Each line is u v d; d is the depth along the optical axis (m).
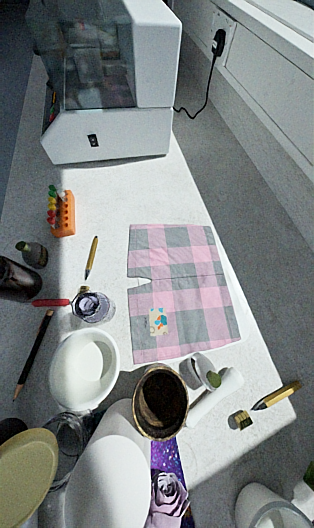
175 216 0.442
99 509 0.122
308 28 0.372
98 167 0.498
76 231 0.400
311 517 0.235
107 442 0.165
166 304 0.340
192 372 0.298
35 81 0.684
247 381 0.299
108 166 0.503
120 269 0.369
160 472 0.238
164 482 0.219
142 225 0.419
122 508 0.130
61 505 0.222
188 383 0.291
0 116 1.989
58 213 0.400
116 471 0.147
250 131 0.549
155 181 0.491
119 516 0.125
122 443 0.166
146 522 0.191
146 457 0.172
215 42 0.497
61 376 0.248
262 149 0.518
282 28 0.372
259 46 0.398
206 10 0.553
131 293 0.346
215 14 0.504
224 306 0.347
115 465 0.151
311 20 0.410
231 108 0.613
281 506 0.198
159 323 0.323
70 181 0.466
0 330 0.302
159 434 0.188
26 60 2.663
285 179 0.464
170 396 0.272
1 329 0.303
